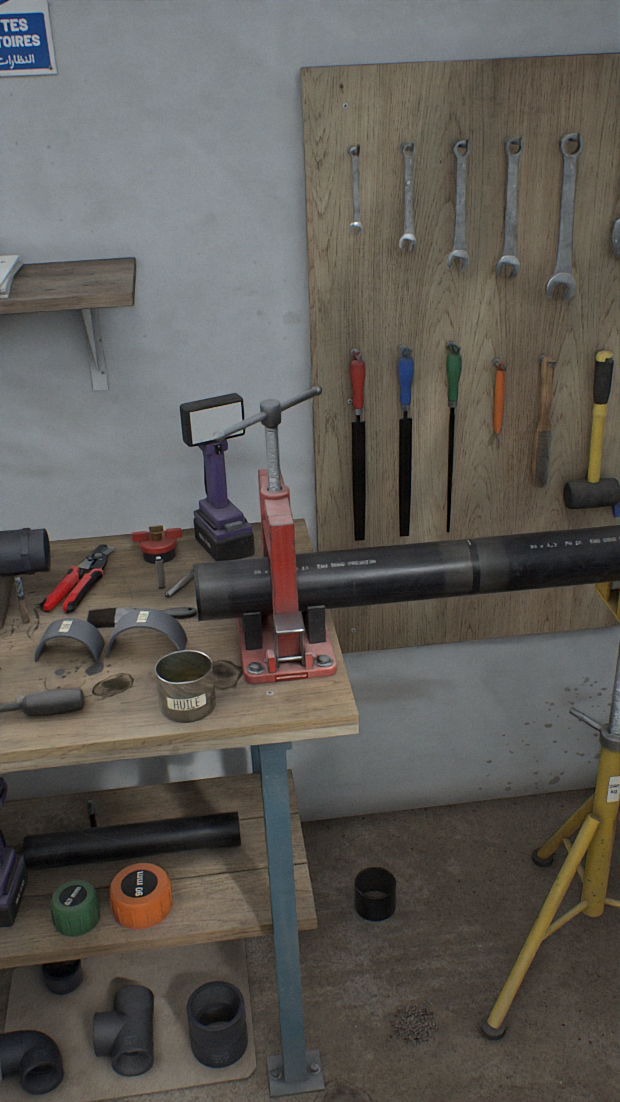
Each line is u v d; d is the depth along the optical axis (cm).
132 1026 192.5
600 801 190.0
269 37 166.9
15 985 210.0
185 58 166.8
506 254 180.8
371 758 242.2
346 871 234.5
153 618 159.8
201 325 188.0
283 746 151.5
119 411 193.7
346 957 213.9
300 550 189.1
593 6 170.9
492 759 247.2
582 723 245.5
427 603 219.2
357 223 175.4
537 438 199.4
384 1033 198.2
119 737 143.8
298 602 157.1
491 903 225.1
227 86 169.5
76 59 164.8
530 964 210.9
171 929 180.5
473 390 197.2
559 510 212.4
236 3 164.0
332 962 213.0
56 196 174.2
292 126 173.8
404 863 236.1
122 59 165.7
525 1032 197.4
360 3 166.2
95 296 159.3
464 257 180.1
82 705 148.2
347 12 166.6
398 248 182.4
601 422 198.8
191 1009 192.2
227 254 182.5
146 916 179.4
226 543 183.7
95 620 168.3
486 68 170.1
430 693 235.3
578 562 160.5
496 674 235.1
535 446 200.3
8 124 168.0
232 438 199.3
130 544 193.3
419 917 222.4
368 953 214.6
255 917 182.2
